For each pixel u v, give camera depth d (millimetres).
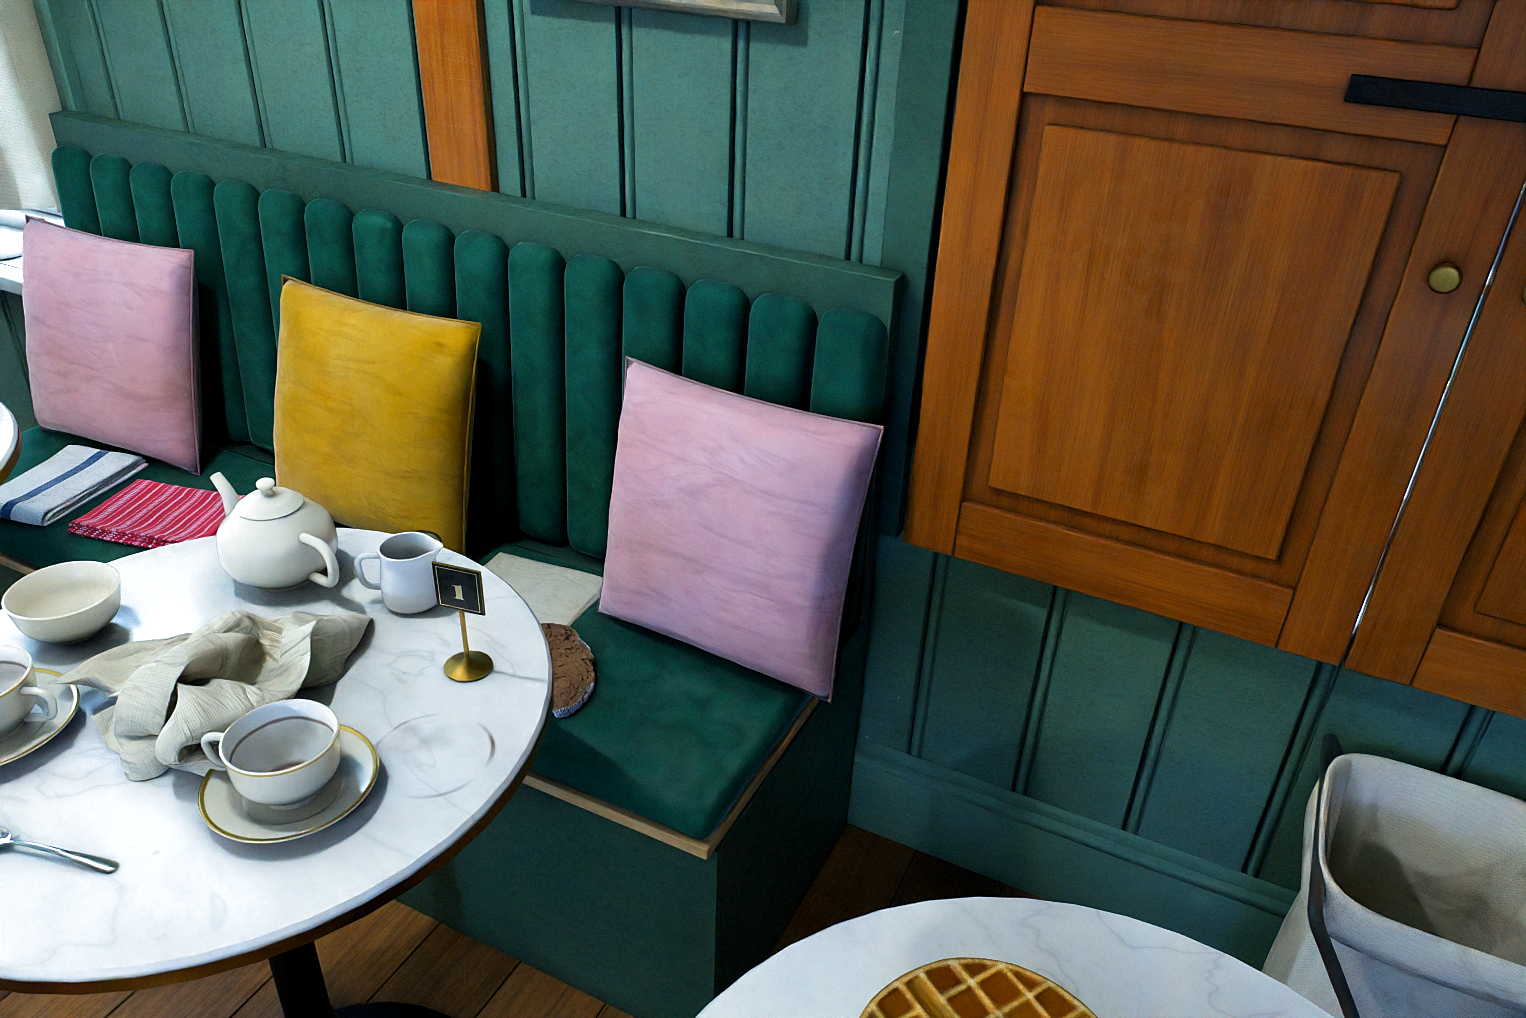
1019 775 1744
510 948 1661
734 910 1468
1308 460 1304
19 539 1745
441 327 1611
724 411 1433
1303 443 1296
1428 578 1298
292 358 1698
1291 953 1418
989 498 1520
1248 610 1414
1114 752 1643
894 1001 712
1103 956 835
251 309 1880
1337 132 1142
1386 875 1439
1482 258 1133
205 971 808
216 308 1921
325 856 884
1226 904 1653
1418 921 1442
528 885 1562
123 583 1183
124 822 905
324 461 1705
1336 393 1264
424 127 1696
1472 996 1158
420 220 1680
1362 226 1170
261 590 1183
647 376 1494
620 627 1614
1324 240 1192
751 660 1481
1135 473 1403
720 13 1376
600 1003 1612
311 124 1782
